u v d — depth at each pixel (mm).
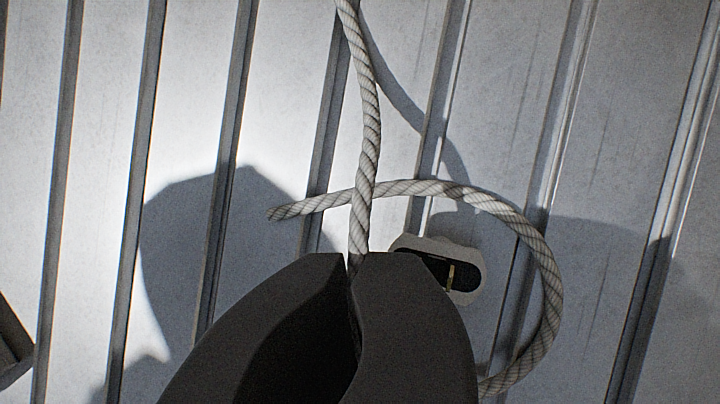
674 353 192
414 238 175
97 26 244
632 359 203
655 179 188
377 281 129
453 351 97
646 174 189
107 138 248
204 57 231
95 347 261
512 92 198
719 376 189
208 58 230
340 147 218
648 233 191
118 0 239
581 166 195
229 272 237
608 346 198
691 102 194
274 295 126
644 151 189
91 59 246
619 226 193
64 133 260
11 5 255
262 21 222
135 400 258
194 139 236
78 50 258
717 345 188
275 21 221
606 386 199
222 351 106
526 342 206
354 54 203
